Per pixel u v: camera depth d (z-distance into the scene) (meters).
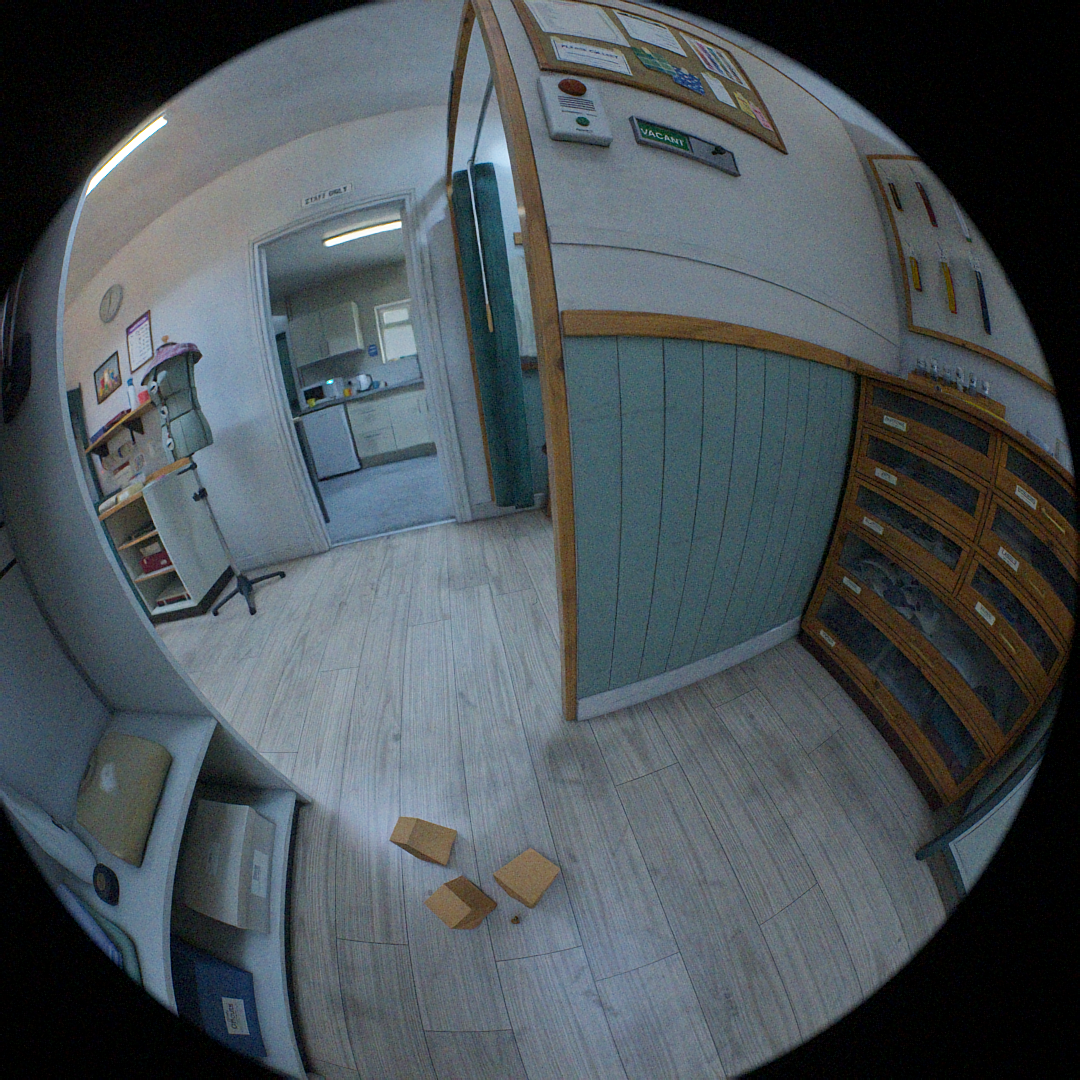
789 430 0.587
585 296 0.423
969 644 0.324
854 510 0.658
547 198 0.331
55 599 0.276
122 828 0.171
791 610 0.916
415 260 1.365
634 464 0.569
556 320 0.437
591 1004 0.246
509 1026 0.210
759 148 0.225
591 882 0.519
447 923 0.400
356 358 3.695
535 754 0.841
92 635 0.342
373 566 1.830
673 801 0.652
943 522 0.355
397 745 0.895
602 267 0.400
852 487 0.650
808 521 0.734
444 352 1.665
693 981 0.234
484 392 1.528
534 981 0.318
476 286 1.261
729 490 0.633
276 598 1.658
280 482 1.810
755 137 0.205
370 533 2.222
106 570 0.305
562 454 0.544
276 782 0.640
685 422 0.545
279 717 0.977
